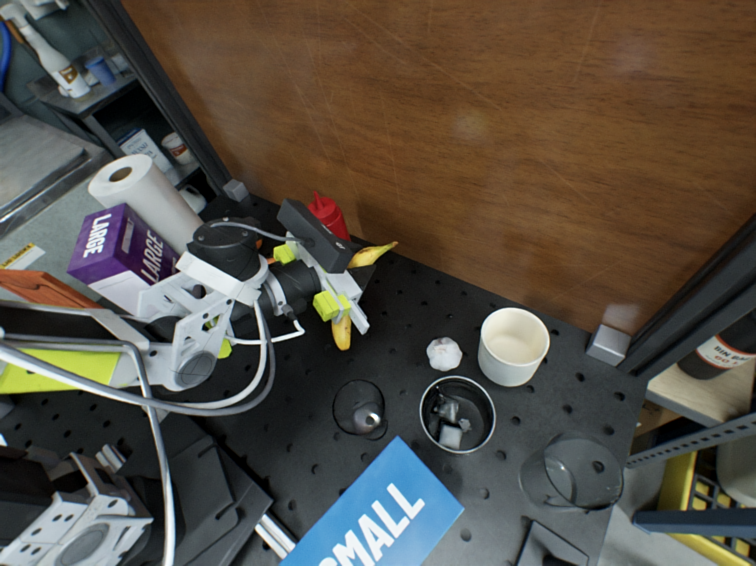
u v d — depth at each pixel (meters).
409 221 0.570
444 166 0.437
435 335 0.561
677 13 0.224
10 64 1.203
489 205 0.443
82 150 0.874
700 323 0.352
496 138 0.366
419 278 0.631
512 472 0.436
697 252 0.334
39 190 0.828
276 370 0.578
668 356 0.406
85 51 1.346
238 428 0.533
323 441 0.499
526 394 0.485
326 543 0.253
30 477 0.296
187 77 0.629
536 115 0.324
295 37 0.418
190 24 0.512
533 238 0.442
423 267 0.643
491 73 0.319
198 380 0.354
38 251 0.870
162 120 1.657
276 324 0.631
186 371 0.336
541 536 0.387
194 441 0.507
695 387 0.688
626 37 0.247
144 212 0.596
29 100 1.274
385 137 0.457
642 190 0.320
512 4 0.271
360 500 0.264
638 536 0.962
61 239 0.900
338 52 0.398
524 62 0.296
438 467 0.454
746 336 0.558
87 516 0.317
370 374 0.544
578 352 0.505
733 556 0.817
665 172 0.298
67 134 1.000
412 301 0.606
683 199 0.306
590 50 0.264
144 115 1.589
